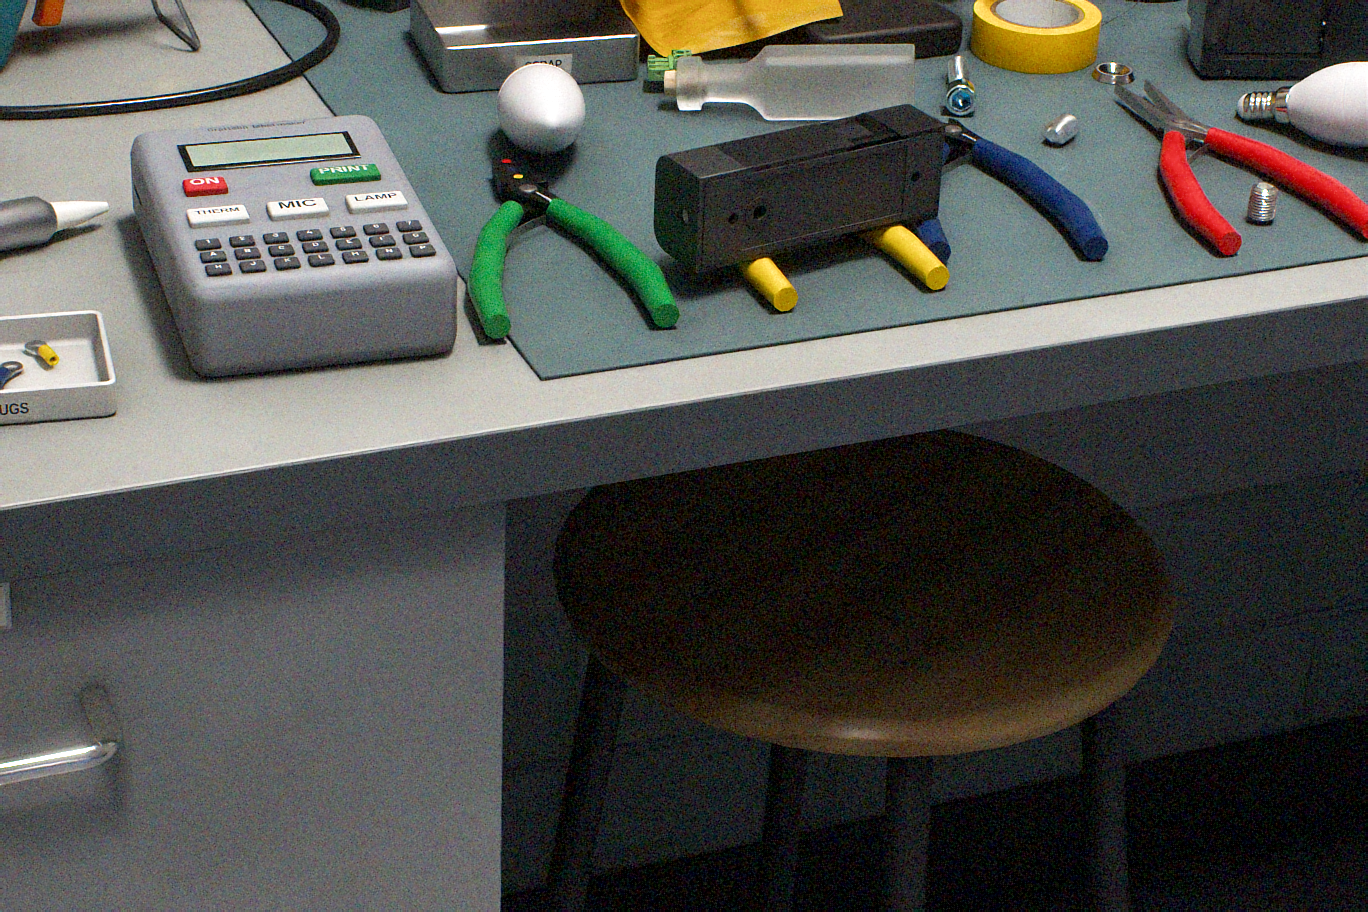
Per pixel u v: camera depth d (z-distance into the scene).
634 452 1.142
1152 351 1.213
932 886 2.348
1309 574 2.354
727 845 2.258
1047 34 1.421
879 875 2.322
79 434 1.101
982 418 1.196
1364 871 2.435
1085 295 1.227
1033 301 1.220
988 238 1.270
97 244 1.238
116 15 1.456
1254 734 2.410
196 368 1.136
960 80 1.381
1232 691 2.380
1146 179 1.329
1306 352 1.243
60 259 1.224
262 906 1.214
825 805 2.276
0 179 1.289
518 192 1.269
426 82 1.394
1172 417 2.182
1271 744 2.415
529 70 1.308
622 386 1.148
